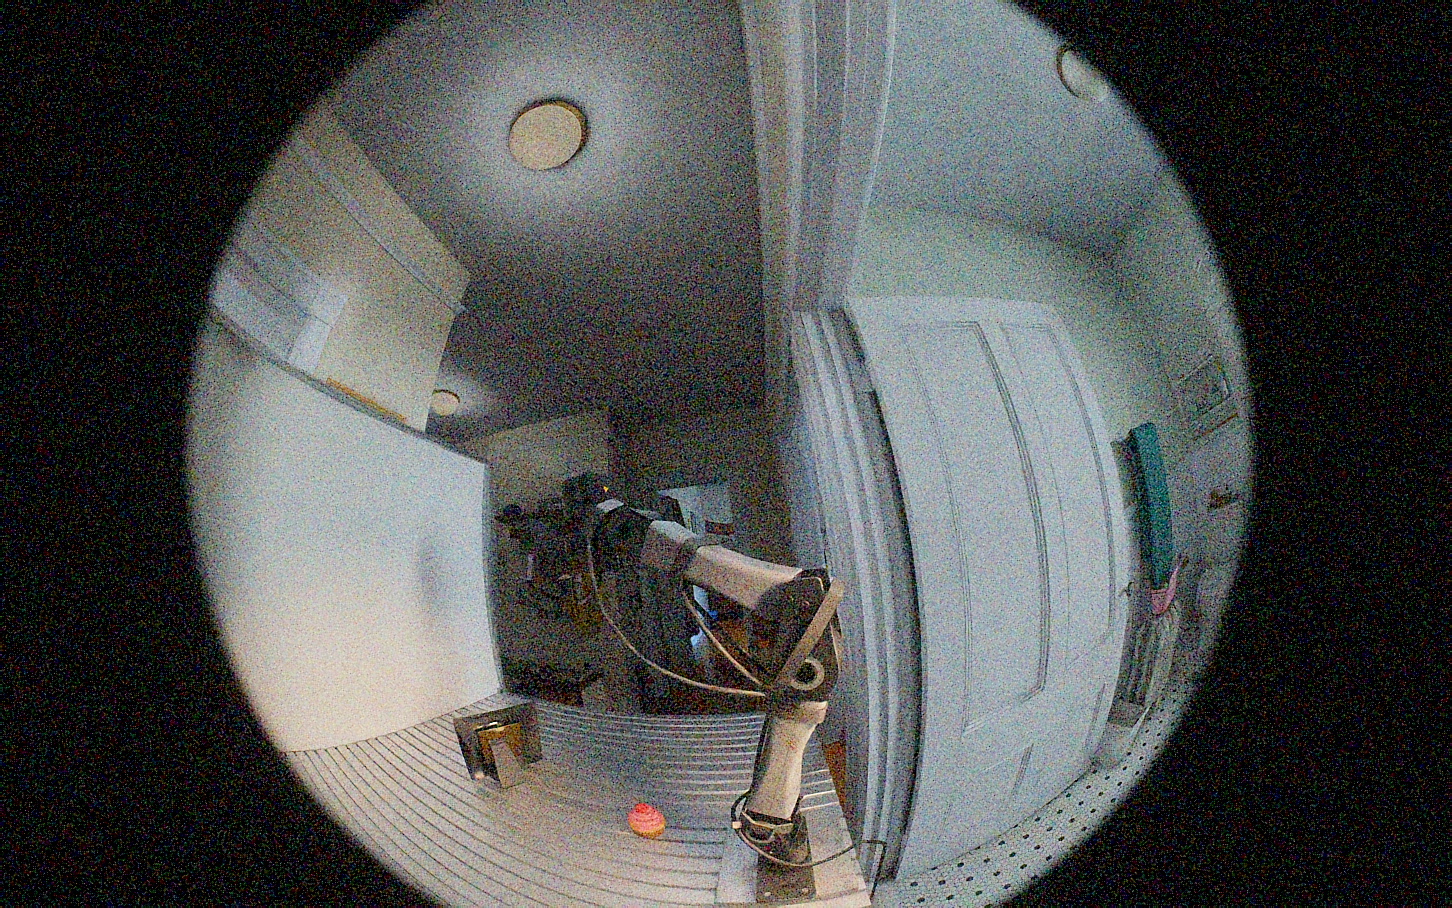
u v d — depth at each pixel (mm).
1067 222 813
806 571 338
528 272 1256
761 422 3130
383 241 580
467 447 2929
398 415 763
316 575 296
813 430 936
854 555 707
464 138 524
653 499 3219
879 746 534
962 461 682
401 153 416
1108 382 724
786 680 247
